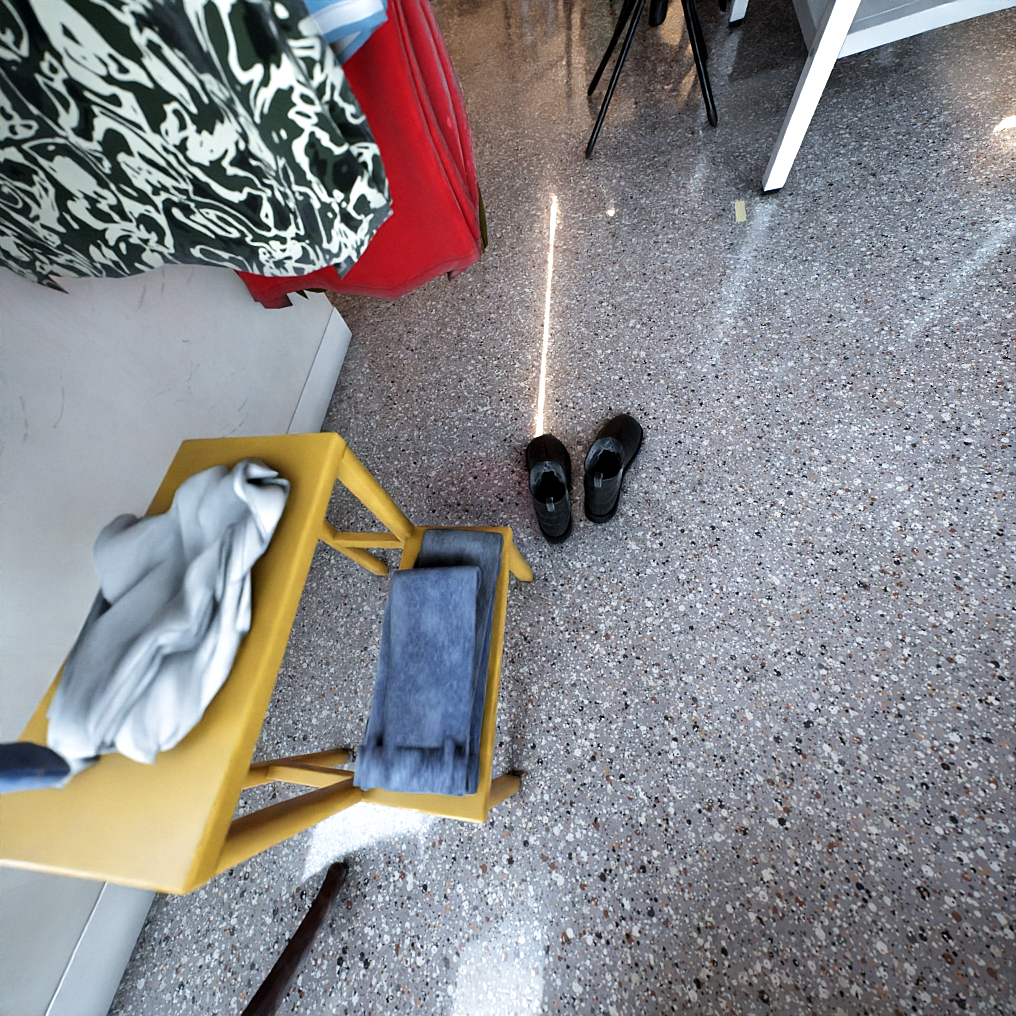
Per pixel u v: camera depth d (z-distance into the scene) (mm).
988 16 1239
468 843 663
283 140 346
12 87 353
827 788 604
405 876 664
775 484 805
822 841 583
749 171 1207
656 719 680
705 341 987
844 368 880
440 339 1189
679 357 983
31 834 312
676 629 732
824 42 914
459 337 1176
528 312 1160
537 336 1112
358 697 800
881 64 1262
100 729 294
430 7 528
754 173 1199
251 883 708
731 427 877
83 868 294
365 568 919
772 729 644
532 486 757
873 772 602
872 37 911
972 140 1066
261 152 367
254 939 675
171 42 327
